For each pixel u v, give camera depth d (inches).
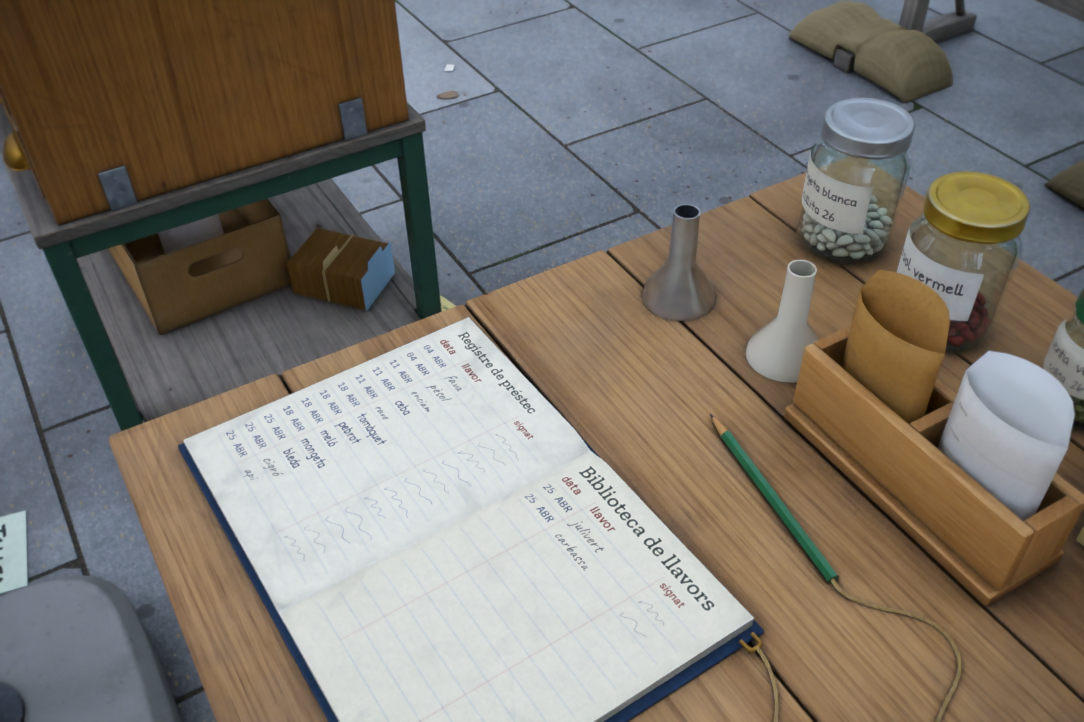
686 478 25.12
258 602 22.78
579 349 28.56
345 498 24.39
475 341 28.31
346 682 20.92
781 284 30.44
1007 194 26.32
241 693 21.19
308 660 21.30
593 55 104.06
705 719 20.59
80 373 71.57
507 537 23.47
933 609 22.32
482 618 21.94
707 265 31.16
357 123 50.84
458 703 20.53
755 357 27.74
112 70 43.42
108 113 44.42
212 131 47.34
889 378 23.55
